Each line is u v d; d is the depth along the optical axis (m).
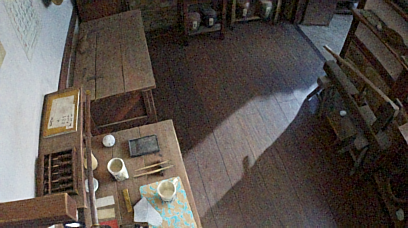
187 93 2.604
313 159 2.164
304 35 3.224
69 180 0.842
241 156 2.197
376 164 1.686
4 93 0.717
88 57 1.627
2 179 0.608
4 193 0.598
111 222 1.146
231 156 2.198
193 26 2.937
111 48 1.673
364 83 1.773
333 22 3.487
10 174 0.665
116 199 1.218
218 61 2.878
